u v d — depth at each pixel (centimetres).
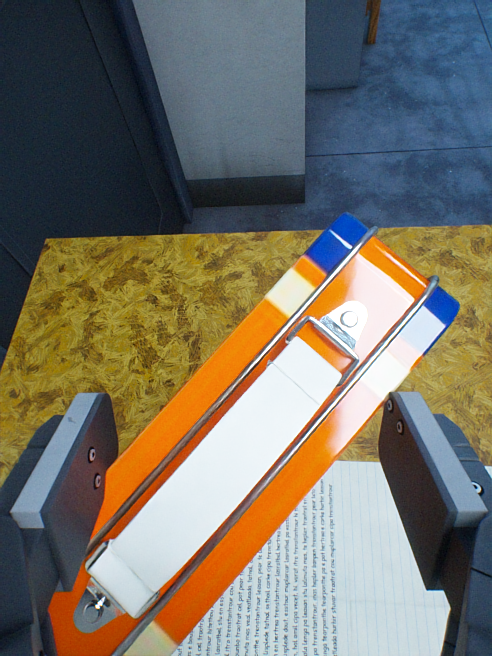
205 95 121.3
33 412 45.4
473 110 167.8
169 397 44.6
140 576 9.6
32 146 67.2
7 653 5.2
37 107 68.6
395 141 164.3
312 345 11.2
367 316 11.2
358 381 11.0
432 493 8.3
